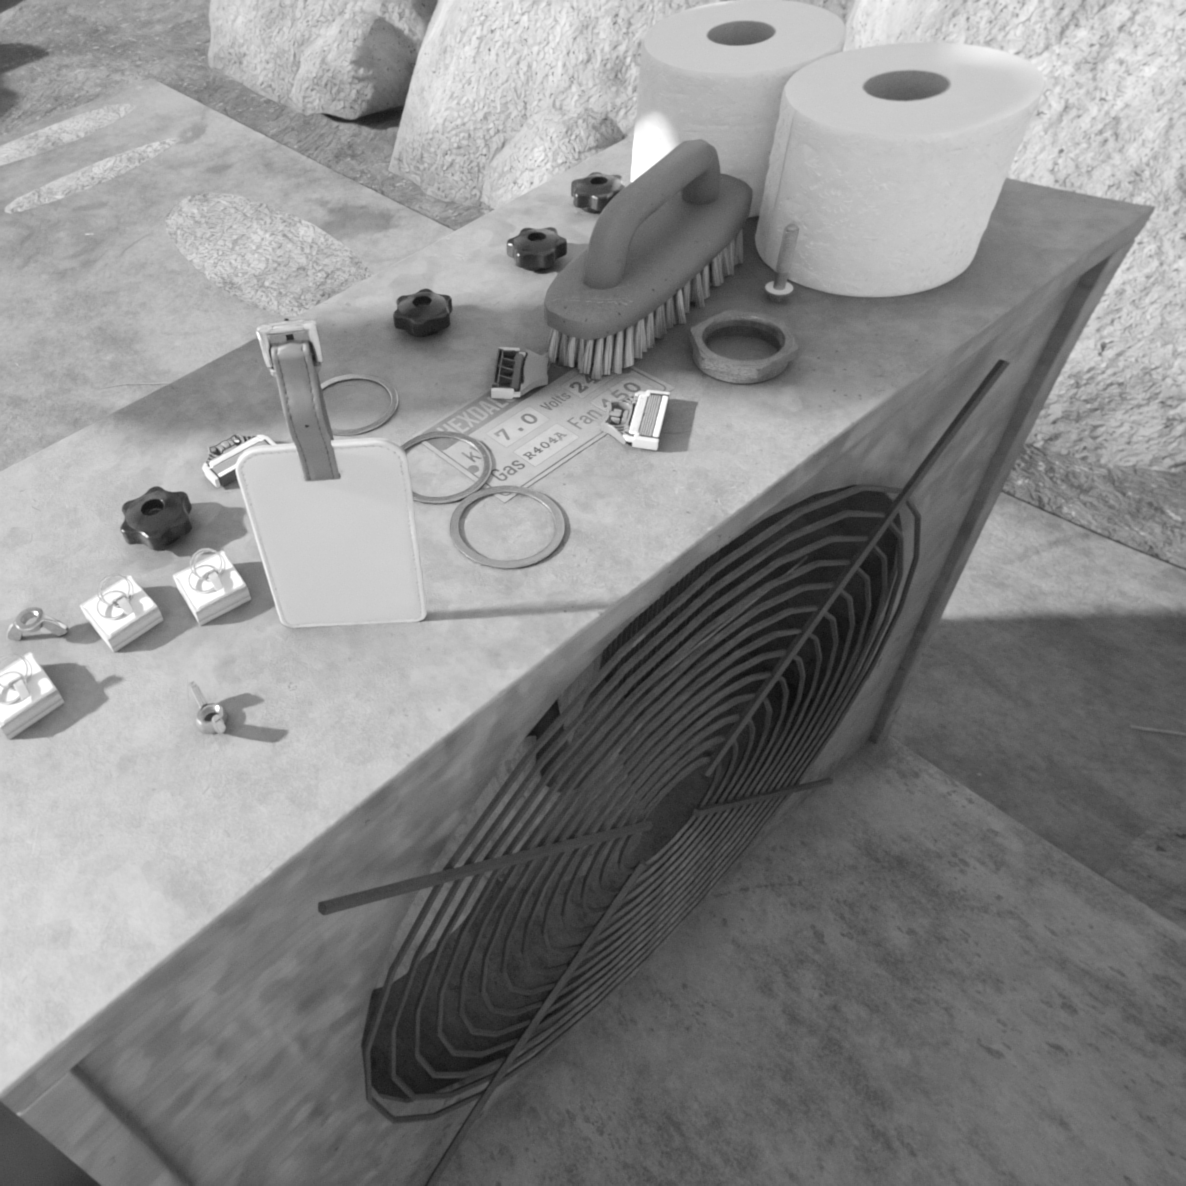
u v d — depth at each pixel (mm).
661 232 583
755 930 899
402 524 408
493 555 478
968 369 604
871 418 522
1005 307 563
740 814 796
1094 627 1238
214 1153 500
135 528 502
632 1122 810
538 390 564
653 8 1898
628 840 645
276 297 2033
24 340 2041
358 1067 572
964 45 581
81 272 2217
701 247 570
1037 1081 814
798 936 891
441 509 506
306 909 430
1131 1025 838
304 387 353
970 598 1286
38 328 2068
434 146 2190
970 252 580
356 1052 557
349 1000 513
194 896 375
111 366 1931
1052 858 920
